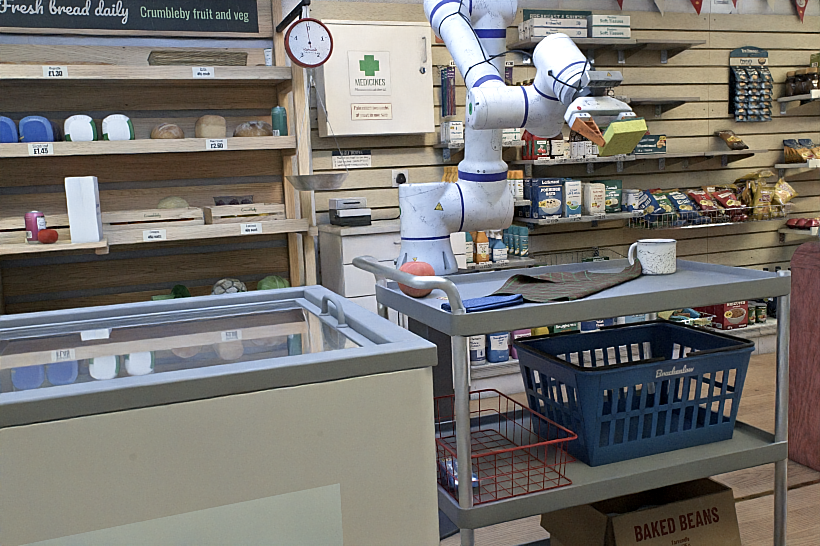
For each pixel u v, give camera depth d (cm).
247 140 316.7
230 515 95.7
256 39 350.3
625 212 403.1
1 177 318.0
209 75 308.7
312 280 330.2
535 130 183.6
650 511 159.2
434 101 384.0
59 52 320.5
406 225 234.9
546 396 177.1
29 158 320.8
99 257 336.7
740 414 328.7
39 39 319.6
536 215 383.5
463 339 129.1
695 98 410.0
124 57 329.4
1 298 320.1
